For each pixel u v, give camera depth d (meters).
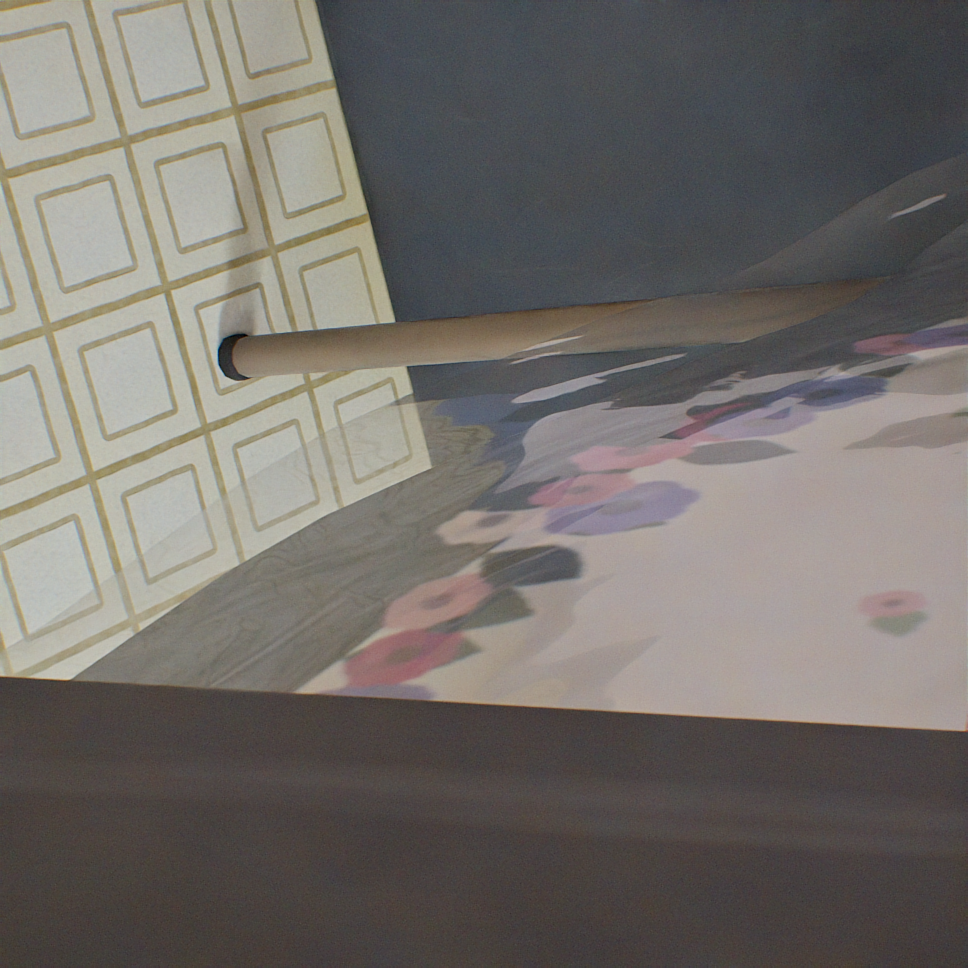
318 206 1.133
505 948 0.055
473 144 1.088
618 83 1.015
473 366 1.141
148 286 1.047
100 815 0.061
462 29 1.067
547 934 0.056
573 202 1.058
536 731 0.069
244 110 1.095
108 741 0.066
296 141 1.122
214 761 0.065
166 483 1.054
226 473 1.083
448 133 1.097
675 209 1.018
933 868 0.062
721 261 1.011
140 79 1.045
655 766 0.067
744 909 0.058
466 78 1.076
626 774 0.067
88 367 1.019
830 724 0.072
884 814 0.065
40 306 0.999
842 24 0.926
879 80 0.923
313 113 1.132
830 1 0.926
